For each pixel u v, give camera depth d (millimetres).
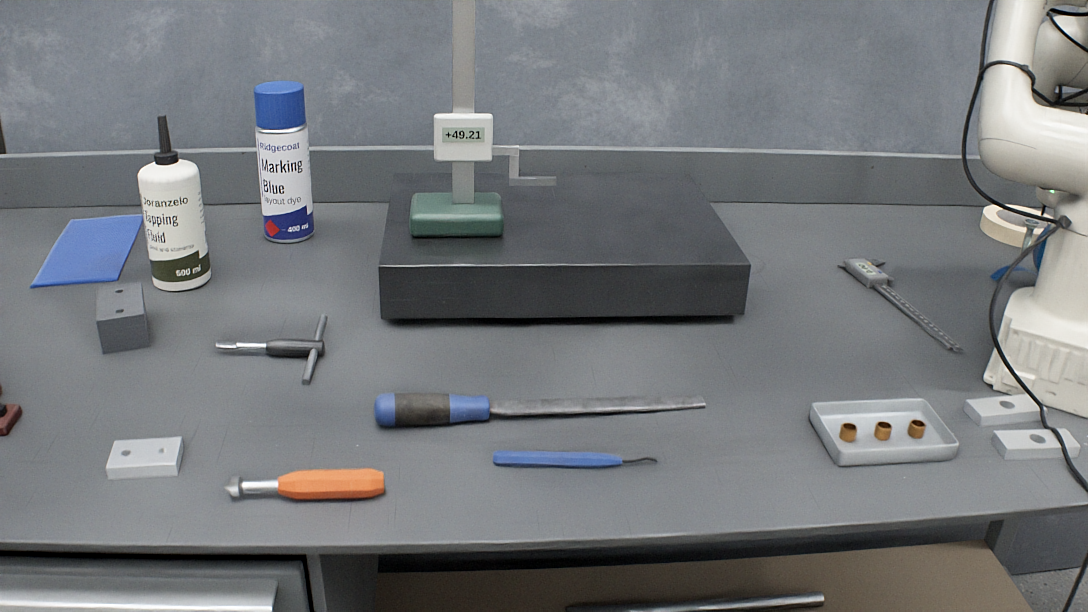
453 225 1039
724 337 1022
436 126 1011
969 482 793
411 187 1193
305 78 1323
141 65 1288
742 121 1414
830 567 1673
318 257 1173
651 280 1014
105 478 754
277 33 1290
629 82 1372
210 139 1347
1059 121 851
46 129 1312
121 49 1274
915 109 1430
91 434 809
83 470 761
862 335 1036
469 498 759
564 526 732
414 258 996
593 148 1351
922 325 1055
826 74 1392
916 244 1288
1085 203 860
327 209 1321
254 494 749
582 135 1401
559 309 1019
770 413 888
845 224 1344
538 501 759
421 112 1362
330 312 1041
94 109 1308
